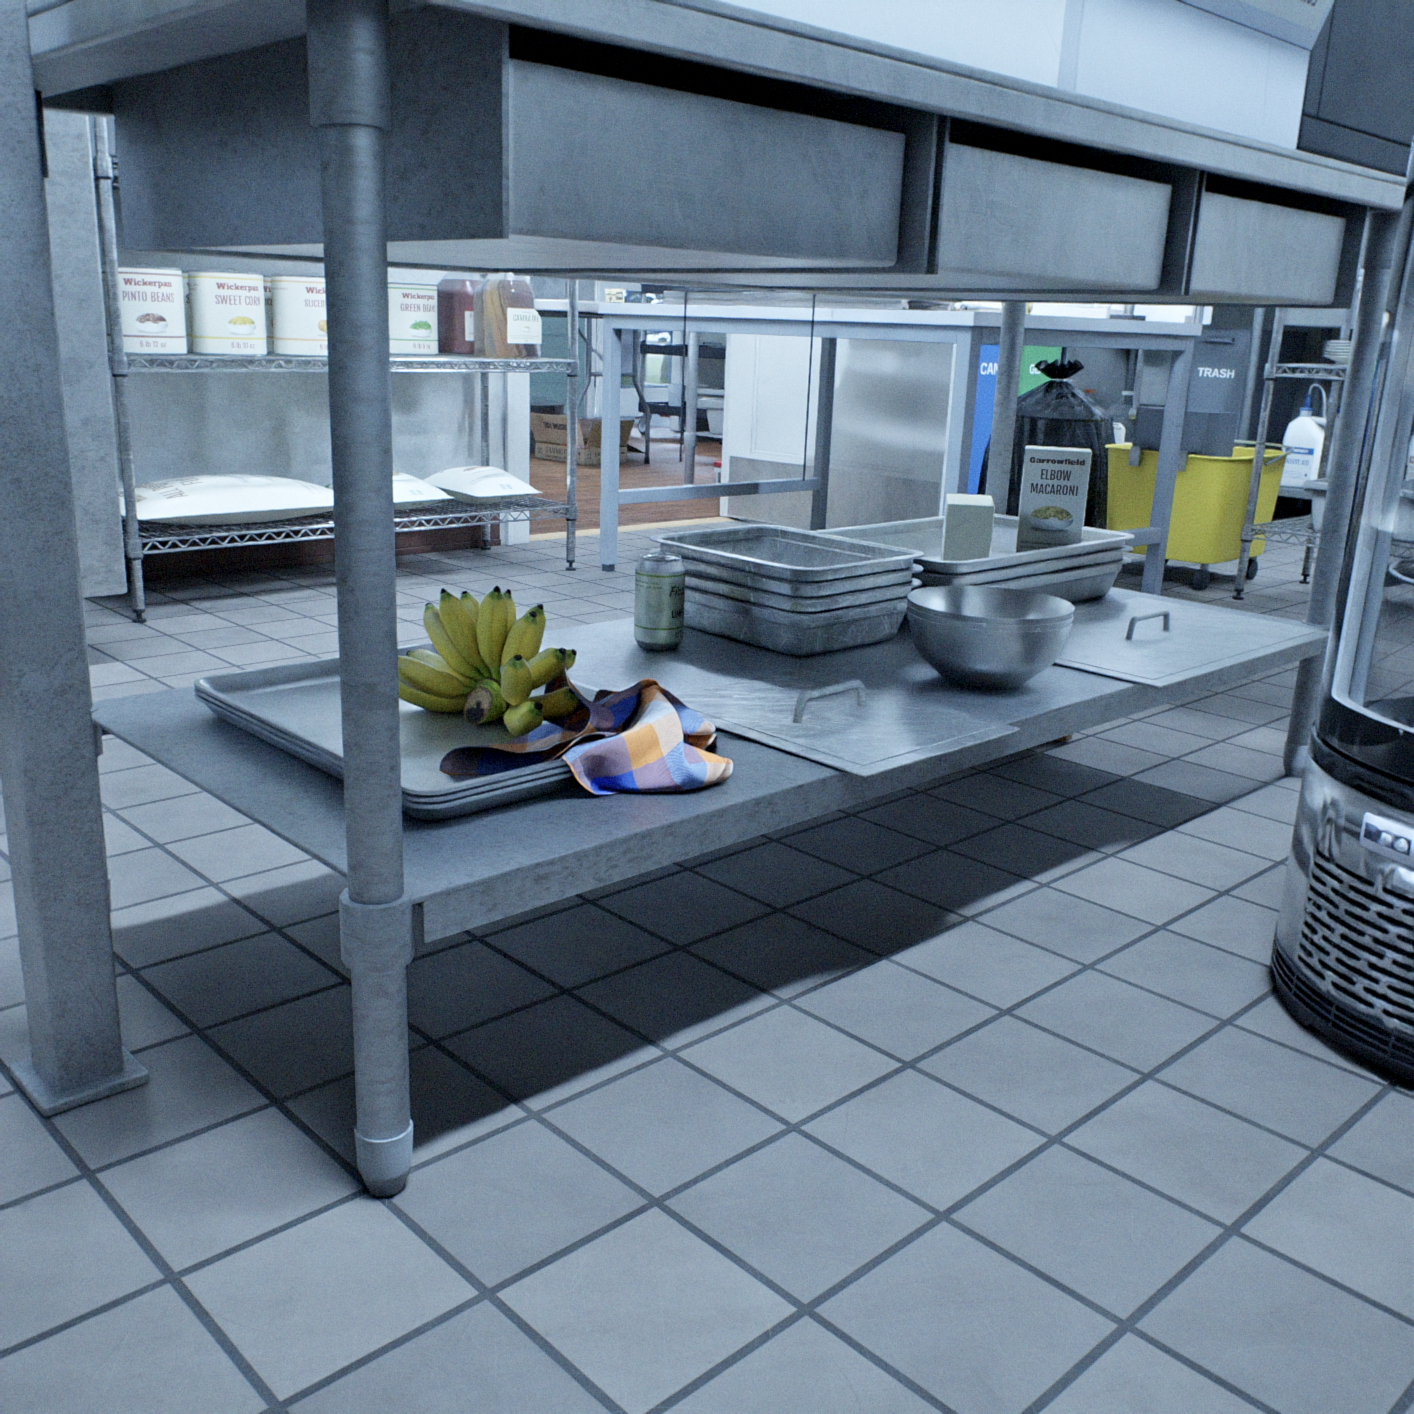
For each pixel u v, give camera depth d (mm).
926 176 1232
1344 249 1900
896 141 1217
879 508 4308
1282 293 1796
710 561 1838
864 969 1470
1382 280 1960
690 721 1304
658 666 1707
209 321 2959
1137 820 1956
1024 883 1717
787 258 1168
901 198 1256
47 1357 889
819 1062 1281
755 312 3125
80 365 2417
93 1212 1032
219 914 1544
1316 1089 1267
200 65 1215
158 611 3041
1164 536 3380
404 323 3462
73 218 2355
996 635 1583
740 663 1738
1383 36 1758
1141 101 1377
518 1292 965
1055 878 1736
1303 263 1818
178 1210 1038
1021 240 1378
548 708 1341
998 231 1348
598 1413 861
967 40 1174
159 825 1800
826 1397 881
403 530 3320
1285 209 1749
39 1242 997
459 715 1410
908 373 4158
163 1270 973
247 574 3497
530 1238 1022
